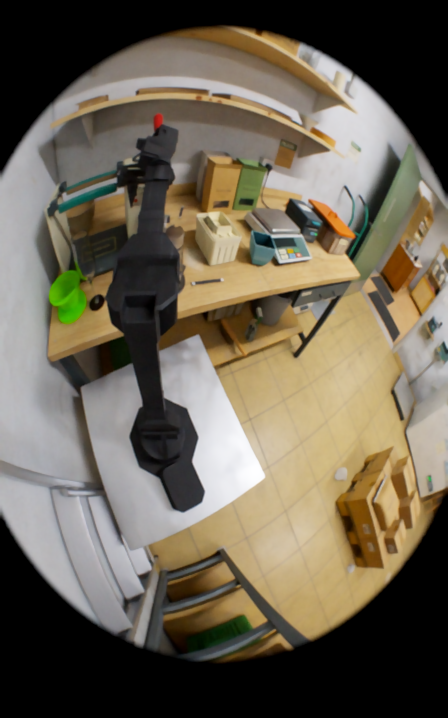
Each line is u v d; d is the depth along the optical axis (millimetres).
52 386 471
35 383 363
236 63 429
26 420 279
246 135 792
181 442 495
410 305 3353
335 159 1016
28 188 285
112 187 436
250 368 1606
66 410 541
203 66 419
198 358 708
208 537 989
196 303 617
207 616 423
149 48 261
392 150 894
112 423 546
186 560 883
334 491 1224
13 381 255
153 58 314
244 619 399
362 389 1740
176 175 859
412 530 913
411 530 918
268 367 1641
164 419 406
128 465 502
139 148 352
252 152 889
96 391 576
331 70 401
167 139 281
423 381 1635
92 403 555
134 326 231
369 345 2083
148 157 264
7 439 185
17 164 181
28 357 345
